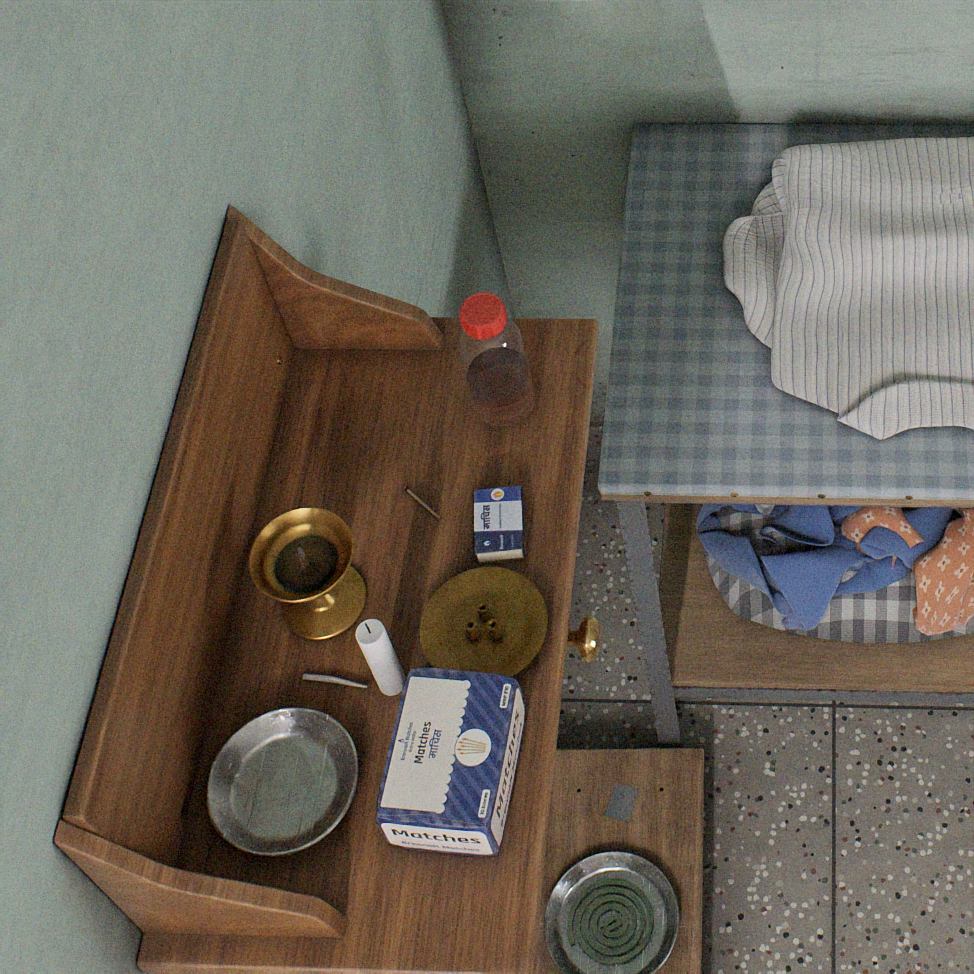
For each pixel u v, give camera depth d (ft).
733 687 7.430
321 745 3.938
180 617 3.799
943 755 8.051
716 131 6.990
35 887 3.203
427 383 4.537
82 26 3.371
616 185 7.365
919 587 7.308
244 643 4.103
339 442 4.435
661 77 6.837
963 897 7.655
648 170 6.876
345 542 4.021
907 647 7.467
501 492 4.272
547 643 4.078
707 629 7.548
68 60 3.309
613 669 8.364
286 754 3.930
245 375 4.215
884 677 7.387
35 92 3.172
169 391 3.835
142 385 3.681
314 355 4.603
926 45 6.645
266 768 3.912
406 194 6.022
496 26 6.650
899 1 6.470
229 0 4.213
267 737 3.945
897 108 6.929
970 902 7.641
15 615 3.113
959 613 7.393
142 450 3.685
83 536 3.396
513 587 4.148
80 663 3.390
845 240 6.402
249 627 4.128
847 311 6.370
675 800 7.682
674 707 7.571
